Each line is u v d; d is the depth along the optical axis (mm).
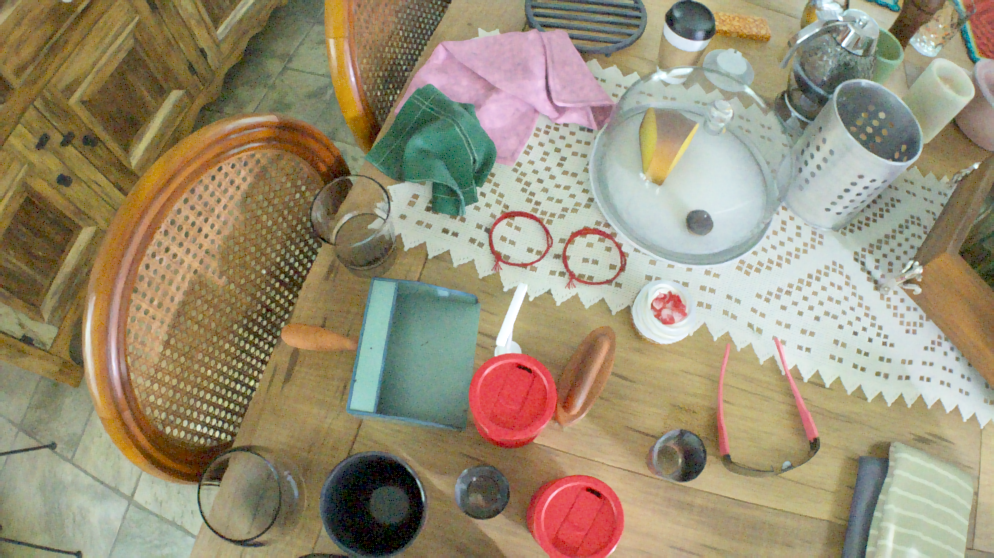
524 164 648
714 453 512
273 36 1824
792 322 564
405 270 595
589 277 591
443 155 643
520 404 437
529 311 576
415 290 559
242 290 612
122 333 432
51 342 1169
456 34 743
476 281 590
